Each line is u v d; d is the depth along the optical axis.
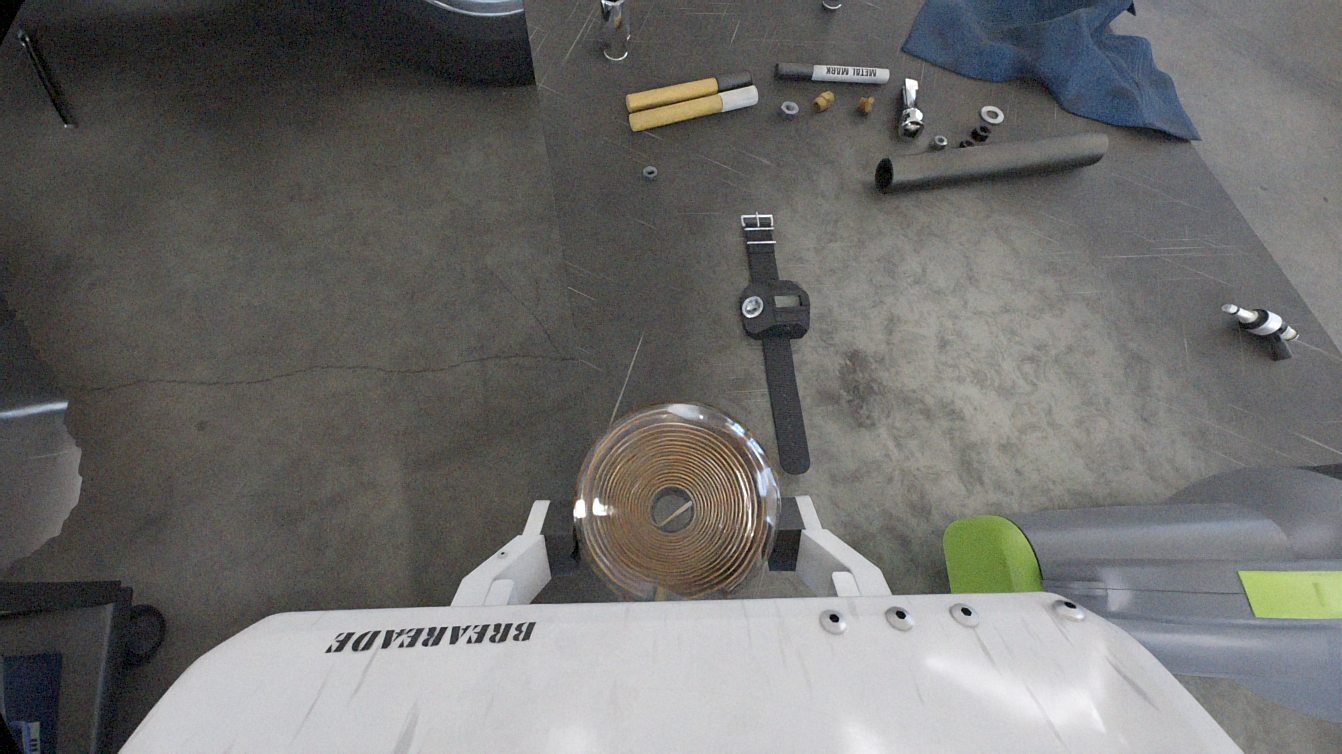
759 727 0.092
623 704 0.095
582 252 0.444
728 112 0.518
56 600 0.784
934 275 0.468
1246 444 0.434
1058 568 0.269
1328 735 0.358
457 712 0.094
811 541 0.145
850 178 0.501
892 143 0.522
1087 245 0.496
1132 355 0.456
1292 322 0.483
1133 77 0.560
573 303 0.426
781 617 0.112
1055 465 0.412
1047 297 0.470
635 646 0.105
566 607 0.114
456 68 1.465
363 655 0.103
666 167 0.485
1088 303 0.472
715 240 0.461
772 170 0.496
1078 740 0.091
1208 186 0.537
